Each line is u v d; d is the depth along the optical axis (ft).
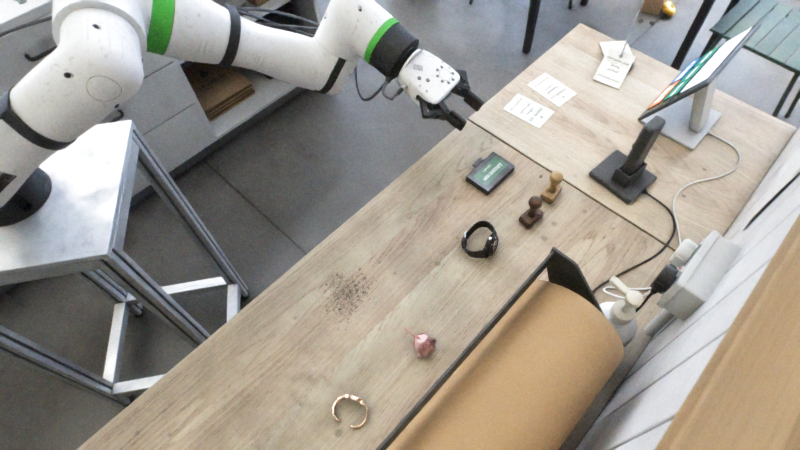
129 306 5.893
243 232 6.847
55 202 3.403
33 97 2.252
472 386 1.831
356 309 3.003
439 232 3.290
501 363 1.863
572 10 9.435
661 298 2.276
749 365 0.972
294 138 7.779
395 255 3.201
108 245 3.212
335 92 3.581
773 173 3.132
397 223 3.334
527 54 8.768
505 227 3.303
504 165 3.523
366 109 8.097
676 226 3.278
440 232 3.290
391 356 2.843
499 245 3.228
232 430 2.641
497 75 8.485
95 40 2.214
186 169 7.459
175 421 2.671
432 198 3.442
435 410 1.818
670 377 1.683
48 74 2.225
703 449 0.892
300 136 7.799
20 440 5.434
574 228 3.289
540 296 2.039
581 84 4.035
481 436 1.707
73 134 2.426
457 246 3.230
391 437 1.658
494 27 9.196
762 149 3.630
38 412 5.592
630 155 3.228
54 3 2.391
